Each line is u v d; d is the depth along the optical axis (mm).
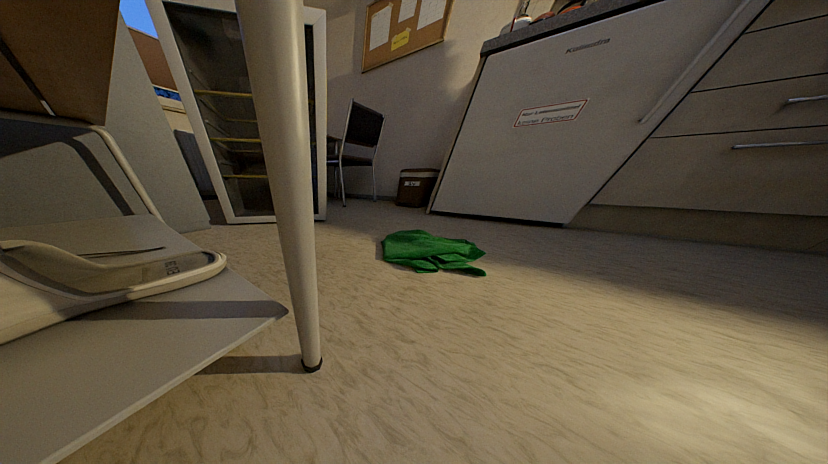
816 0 399
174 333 126
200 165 1588
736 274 421
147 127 538
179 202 666
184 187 660
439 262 464
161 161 588
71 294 125
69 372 100
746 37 451
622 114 574
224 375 202
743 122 493
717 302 325
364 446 149
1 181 411
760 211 531
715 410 173
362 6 1252
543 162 718
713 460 142
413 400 180
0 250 116
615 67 548
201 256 217
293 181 80
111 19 149
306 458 142
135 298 157
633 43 517
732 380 199
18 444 73
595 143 627
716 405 177
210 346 116
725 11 437
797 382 197
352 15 1308
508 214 855
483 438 154
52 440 74
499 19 944
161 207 635
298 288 122
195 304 154
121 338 121
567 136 656
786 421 165
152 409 172
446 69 1142
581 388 191
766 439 154
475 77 751
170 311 146
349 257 505
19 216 444
